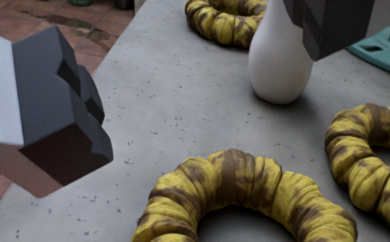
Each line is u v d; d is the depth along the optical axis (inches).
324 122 11.79
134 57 13.37
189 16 15.83
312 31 2.86
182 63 13.54
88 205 7.89
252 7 17.26
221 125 10.86
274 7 11.25
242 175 8.02
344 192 9.36
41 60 2.62
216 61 14.06
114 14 106.66
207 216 8.12
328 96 13.17
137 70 12.67
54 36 2.68
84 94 2.95
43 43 2.68
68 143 2.53
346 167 9.15
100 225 7.54
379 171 8.60
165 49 14.23
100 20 102.18
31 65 2.62
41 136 2.41
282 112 11.90
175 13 17.33
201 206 7.49
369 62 15.91
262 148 10.29
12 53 2.68
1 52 2.59
